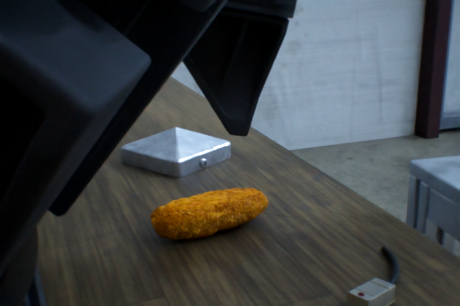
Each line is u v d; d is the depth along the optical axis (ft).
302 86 11.987
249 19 1.075
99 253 1.229
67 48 0.223
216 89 1.177
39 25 0.222
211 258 1.205
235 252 1.230
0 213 0.254
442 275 1.137
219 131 2.121
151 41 0.469
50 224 1.369
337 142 12.648
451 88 13.455
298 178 1.651
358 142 12.766
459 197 1.923
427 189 2.106
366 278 1.126
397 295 1.069
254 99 1.203
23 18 0.219
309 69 11.941
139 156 1.738
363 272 1.148
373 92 12.634
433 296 1.065
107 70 0.230
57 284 1.112
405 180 10.520
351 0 11.872
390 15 12.279
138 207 1.461
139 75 0.254
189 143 1.740
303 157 11.801
